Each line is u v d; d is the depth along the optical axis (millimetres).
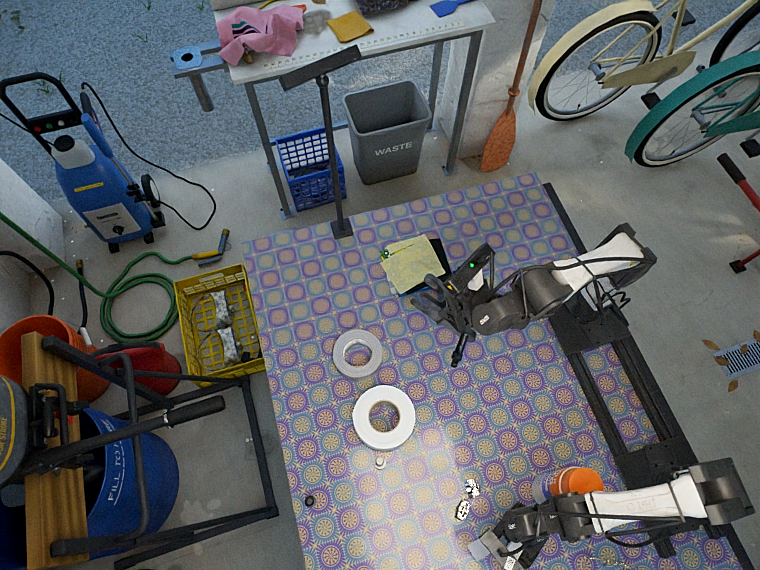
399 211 1540
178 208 2526
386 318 1387
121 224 2281
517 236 1506
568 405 1288
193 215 2509
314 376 1314
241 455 2016
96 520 1414
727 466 819
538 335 1370
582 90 2911
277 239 1493
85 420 1815
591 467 1223
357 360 1334
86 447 1053
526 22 1991
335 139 2730
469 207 1550
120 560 1798
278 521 1913
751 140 2528
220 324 2193
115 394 2116
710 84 2092
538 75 2411
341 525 1162
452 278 895
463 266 911
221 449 2025
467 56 1996
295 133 2501
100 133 1898
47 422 1034
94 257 2400
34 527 1074
